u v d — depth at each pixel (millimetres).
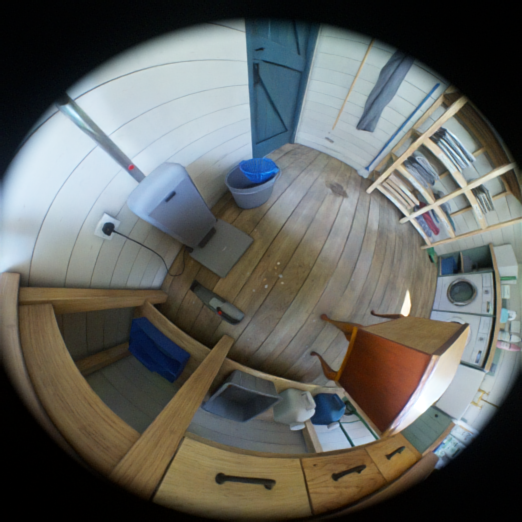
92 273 233
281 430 377
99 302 240
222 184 784
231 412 388
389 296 826
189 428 219
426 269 866
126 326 516
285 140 927
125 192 235
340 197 921
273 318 808
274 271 840
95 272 247
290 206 895
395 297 824
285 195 907
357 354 356
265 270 841
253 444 225
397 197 737
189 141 288
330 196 918
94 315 256
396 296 825
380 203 941
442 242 526
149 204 231
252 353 778
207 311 808
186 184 295
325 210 897
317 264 848
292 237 866
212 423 320
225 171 691
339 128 547
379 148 507
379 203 940
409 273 854
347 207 909
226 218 878
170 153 275
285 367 764
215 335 790
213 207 890
